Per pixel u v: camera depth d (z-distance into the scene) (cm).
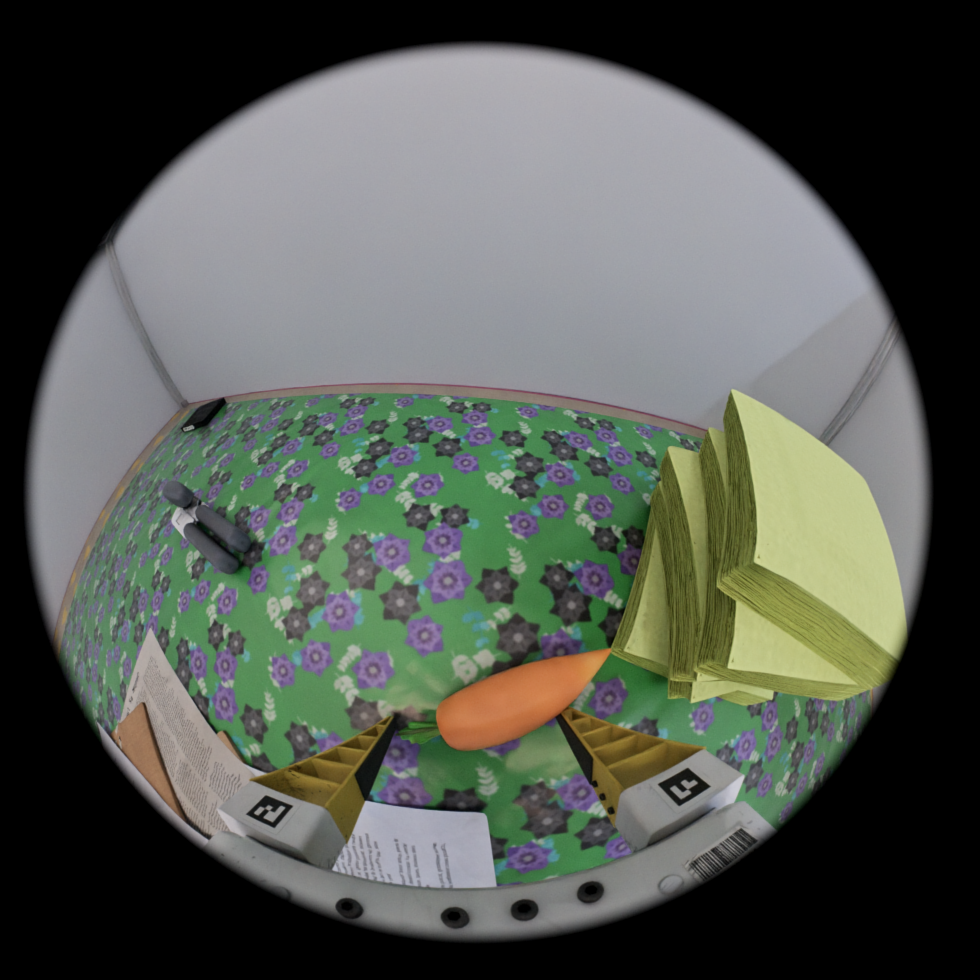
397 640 15.7
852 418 14.0
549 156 10.4
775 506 6.3
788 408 22.6
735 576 6.7
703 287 16.8
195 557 17.6
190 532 16.1
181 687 9.2
